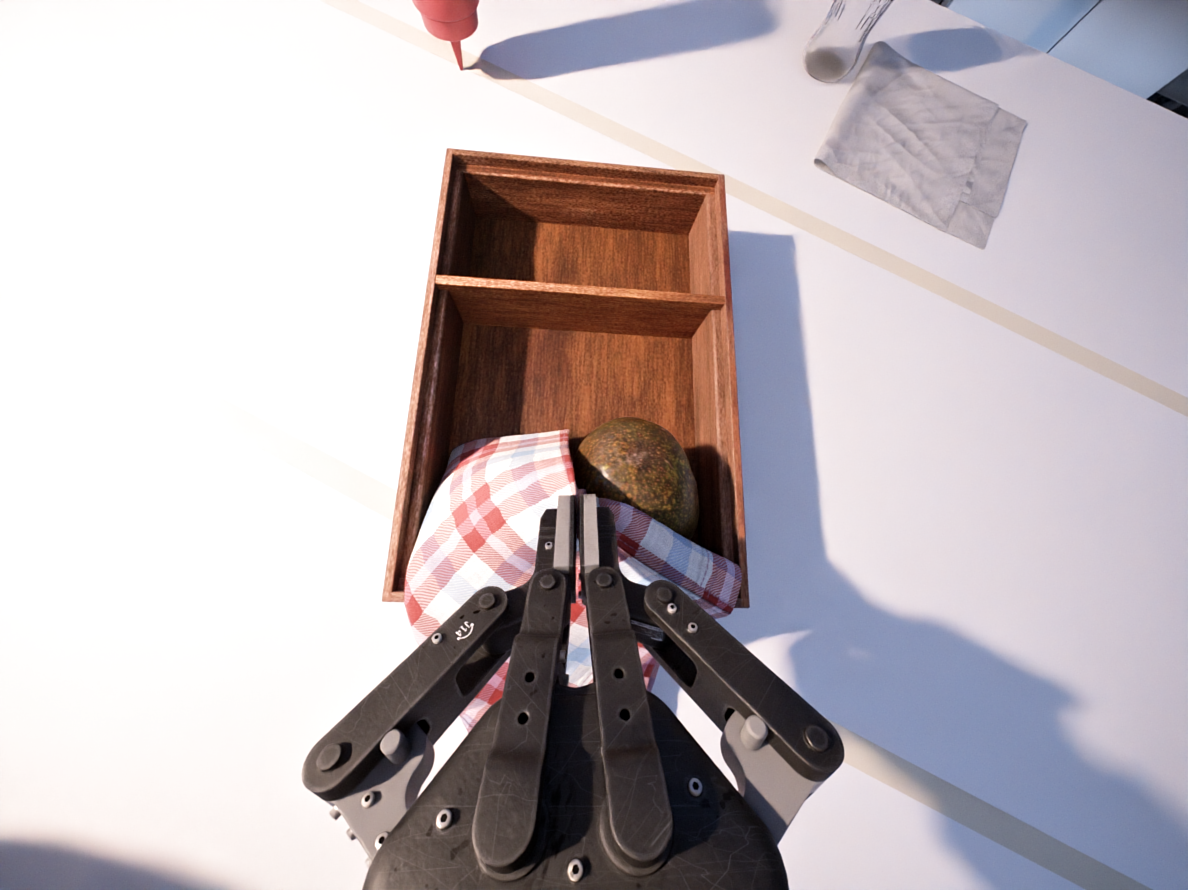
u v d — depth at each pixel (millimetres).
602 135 360
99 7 349
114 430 269
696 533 268
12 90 323
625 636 108
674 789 86
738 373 316
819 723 94
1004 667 280
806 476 301
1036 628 288
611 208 298
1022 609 290
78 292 289
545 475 179
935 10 438
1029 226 376
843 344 330
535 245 310
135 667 239
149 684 237
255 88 342
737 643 110
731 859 77
